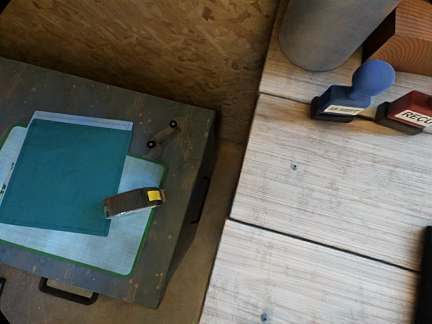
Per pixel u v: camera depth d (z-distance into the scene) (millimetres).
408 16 196
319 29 181
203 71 479
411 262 189
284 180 205
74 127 396
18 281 856
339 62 220
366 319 179
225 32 347
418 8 199
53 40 525
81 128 396
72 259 345
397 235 194
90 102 413
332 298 183
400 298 183
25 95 415
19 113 406
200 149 392
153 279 342
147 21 371
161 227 361
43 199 363
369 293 184
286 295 183
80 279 342
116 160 380
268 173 207
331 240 193
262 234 194
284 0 256
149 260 349
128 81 640
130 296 336
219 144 991
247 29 329
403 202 201
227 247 191
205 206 928
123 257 346
